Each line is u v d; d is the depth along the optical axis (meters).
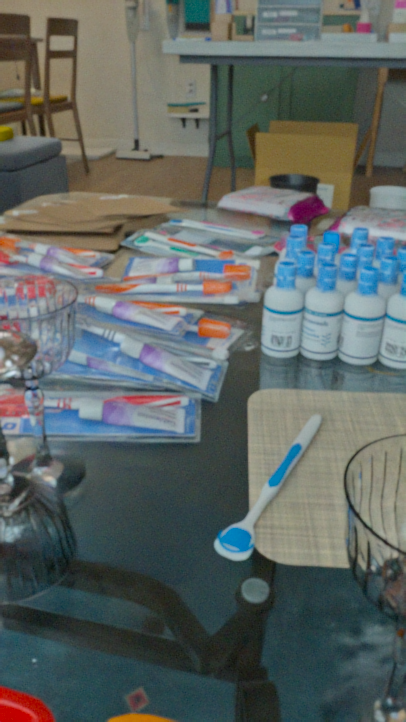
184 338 0.690
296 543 0.410
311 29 2.239
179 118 4.227
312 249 0.988
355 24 3.352
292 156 2.454
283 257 0.727
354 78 3.479
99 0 3.990
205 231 1.077
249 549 0.397
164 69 4.097
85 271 0.743
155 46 4.041
